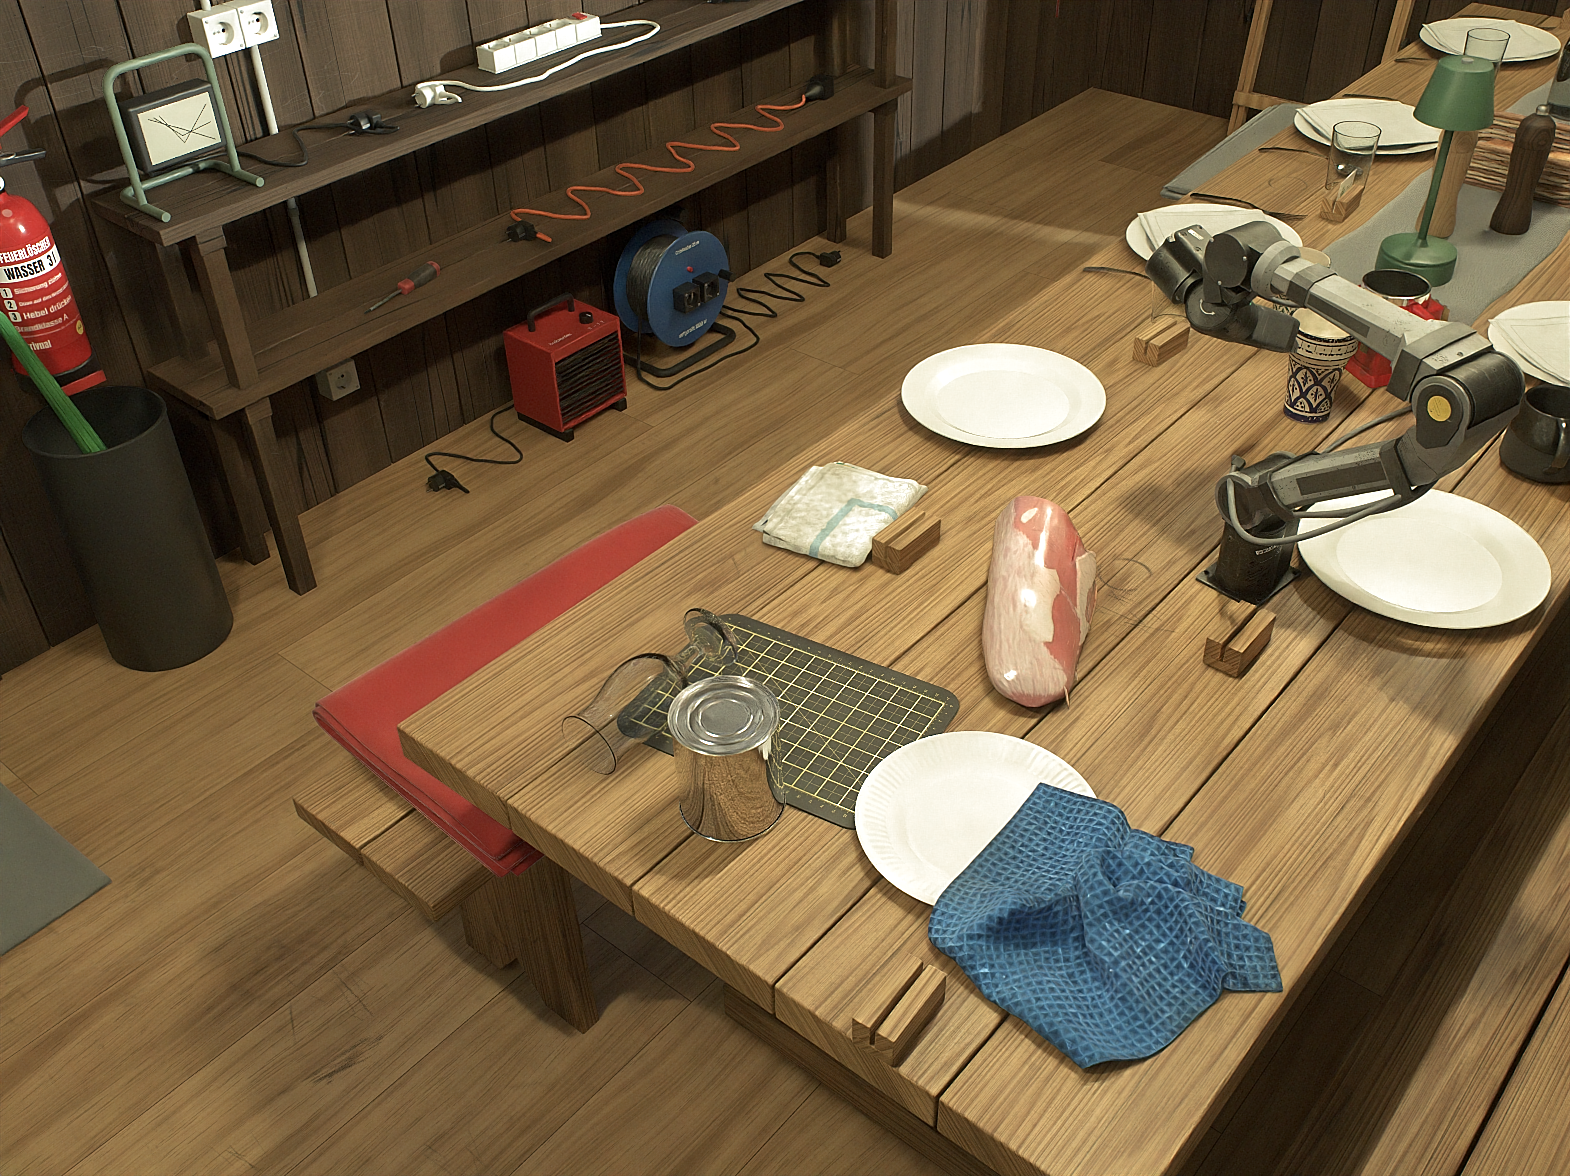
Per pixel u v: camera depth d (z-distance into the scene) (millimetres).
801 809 1400
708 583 1683
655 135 3534
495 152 3180
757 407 3453
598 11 3251
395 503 3175
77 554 2607
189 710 2667
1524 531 1686
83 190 2524
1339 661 1550
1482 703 1494
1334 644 1572
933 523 1705
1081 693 1521
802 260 4065
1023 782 1422
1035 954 1252
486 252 3064
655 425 3401
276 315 2863
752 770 1318
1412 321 1356
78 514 2534
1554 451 1759
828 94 3718
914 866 1340
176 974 2203
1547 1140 1439
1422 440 1340
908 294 3888
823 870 1342
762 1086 2028
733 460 3276
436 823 1793
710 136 3545
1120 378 2024
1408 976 1594
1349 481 1451
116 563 2596
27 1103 2036
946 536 1744
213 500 2968
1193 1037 1193
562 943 1987
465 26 2995
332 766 2544
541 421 3358
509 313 3392
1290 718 1484
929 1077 1170
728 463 3267
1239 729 1473
